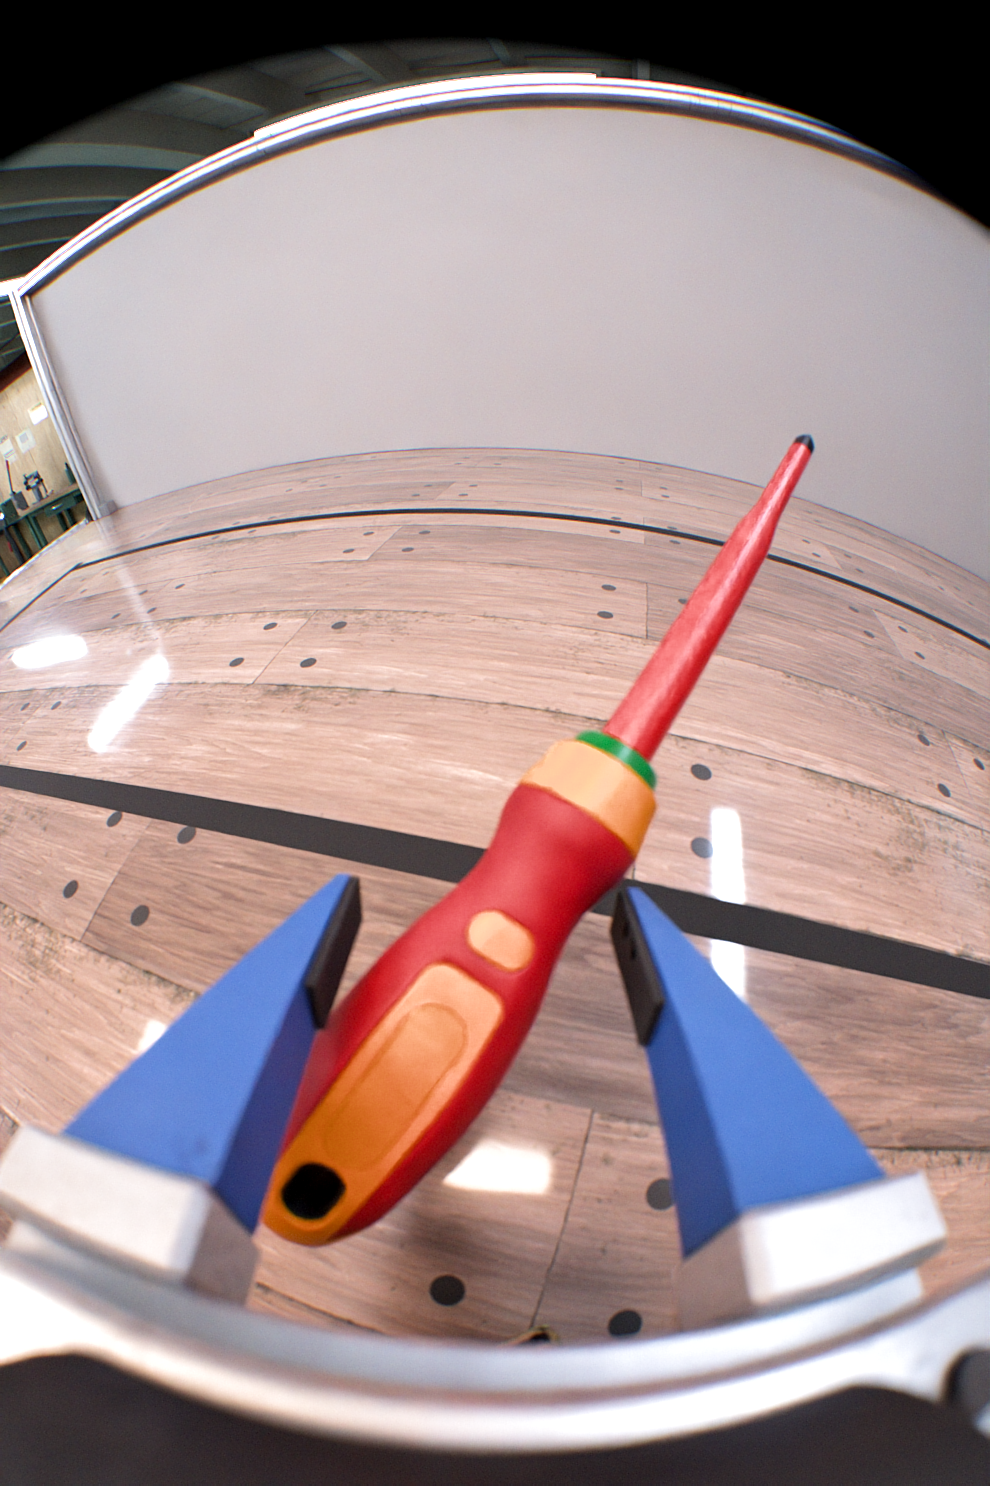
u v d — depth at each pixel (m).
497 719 0.223
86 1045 0.156
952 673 0.243
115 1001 0.165
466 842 0.189
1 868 0.209
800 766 0.198
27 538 3.295
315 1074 0.086
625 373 0.411
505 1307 0.108
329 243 0.285
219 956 0.172
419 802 0.201
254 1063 0.060
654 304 0.306
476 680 0.240
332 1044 0.087
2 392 1.765
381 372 0.483
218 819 0.207
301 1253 0.119
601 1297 0.106
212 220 0.220
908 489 0.363
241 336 0.427
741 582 0.090
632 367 0.400
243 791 0.214
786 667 0.239
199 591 0.351
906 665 0.245
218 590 0.345
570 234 0.242
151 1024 0.160
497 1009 0.084
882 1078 0.125
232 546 0.408
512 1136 0.135
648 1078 0.139
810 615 0.274
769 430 0.404
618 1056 0.144
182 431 0.587
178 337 0.415
